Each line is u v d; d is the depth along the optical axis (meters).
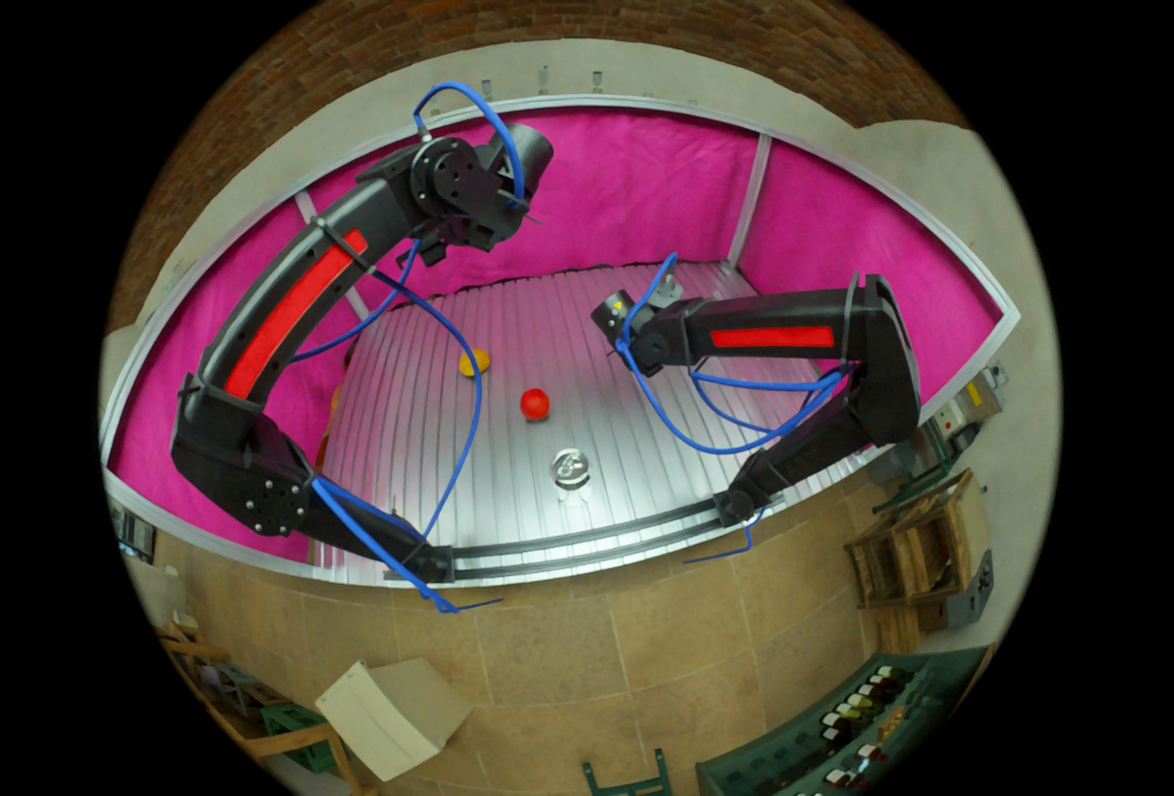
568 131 0.524
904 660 0.409
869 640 0.723
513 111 0.449
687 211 0.781
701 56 0.647
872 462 1.254
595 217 0.765
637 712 0.780
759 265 0.806
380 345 0.753
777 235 0.679
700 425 0.587
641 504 0.505
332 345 0.208
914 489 0.842
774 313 0.203
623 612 1.055
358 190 0.111
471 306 0.814
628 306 0.374
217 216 0.512
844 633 0.807
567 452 0.431
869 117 0.555
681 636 0.974
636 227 0.809
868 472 1.282
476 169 0.152
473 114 0.410
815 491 0.489
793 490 0.497
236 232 0.219
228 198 0.494
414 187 0.130
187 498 0.142
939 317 0.255
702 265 0.925
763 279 0.818
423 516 0.492
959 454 0.655
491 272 0.849
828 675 0.692
